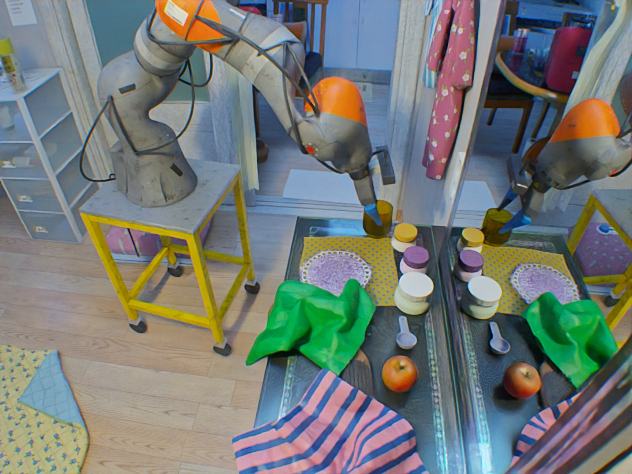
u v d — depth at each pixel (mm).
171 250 1860
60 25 1758
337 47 3545
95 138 2158
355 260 1052
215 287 1942
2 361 1591
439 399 786
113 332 1742
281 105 843
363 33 3441
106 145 2235
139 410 1479
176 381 1575
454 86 1042
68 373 1583
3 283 1943
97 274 1999
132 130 1146
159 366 1623
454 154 1178
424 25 1623
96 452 1351
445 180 1276
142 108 1123
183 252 1846
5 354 1610
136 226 1276
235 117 1955
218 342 1599
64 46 1820
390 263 1058
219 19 778
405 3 1586
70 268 2029
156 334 1739
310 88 818
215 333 1560
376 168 985
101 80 1071
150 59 959
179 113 2050
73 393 1518
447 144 1152
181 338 1726
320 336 857
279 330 896
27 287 1927
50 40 1791
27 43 1827
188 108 2027
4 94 1654
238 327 1772
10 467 1271
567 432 389
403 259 1021
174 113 2052
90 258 2084
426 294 901
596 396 348
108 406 1486
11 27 1775
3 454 1303
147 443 1386
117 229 1996
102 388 1541
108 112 1105
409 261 994
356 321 887
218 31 778
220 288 1938
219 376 1595
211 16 773
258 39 803
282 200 2443
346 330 854
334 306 859
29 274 1993
